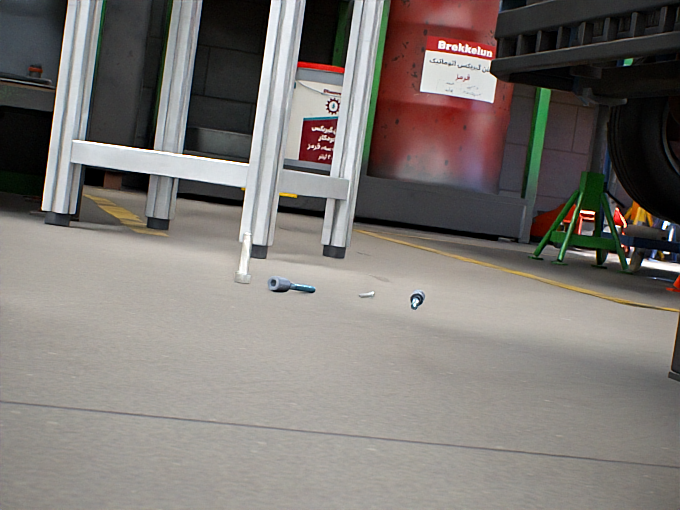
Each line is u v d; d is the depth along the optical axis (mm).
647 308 2294
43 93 2459
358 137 2464
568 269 3493
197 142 5020
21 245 1743
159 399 771
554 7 3522
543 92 5465
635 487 710
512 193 6041
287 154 5139
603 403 1020
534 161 5482
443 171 5257
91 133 4937
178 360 932
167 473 592
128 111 4960
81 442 630
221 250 2230
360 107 2455
